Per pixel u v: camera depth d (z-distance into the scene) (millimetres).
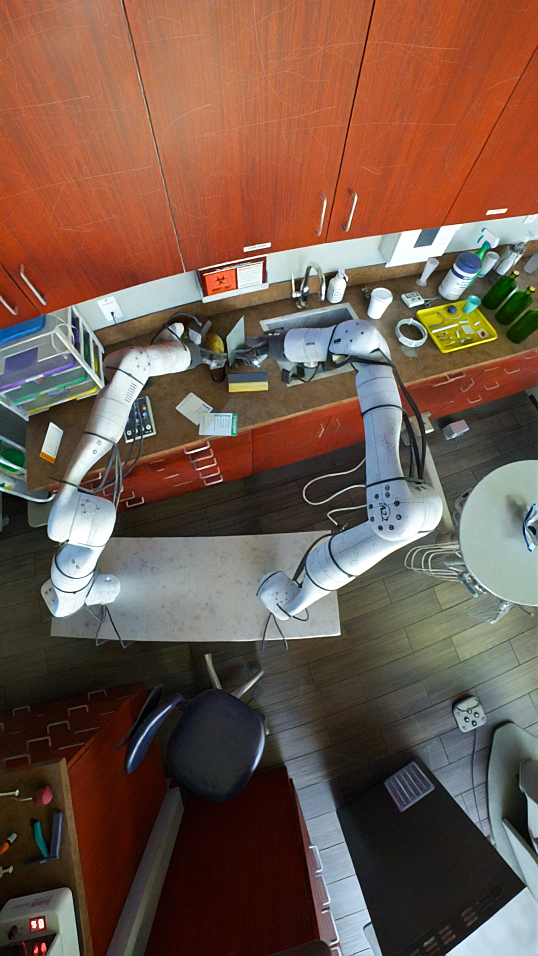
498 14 416
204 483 1715
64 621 984
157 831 1063
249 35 391
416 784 1243
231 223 684
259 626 964
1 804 748
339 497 1939
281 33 396
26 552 1879
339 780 1373
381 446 469
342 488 1959
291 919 725
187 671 1606
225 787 1029
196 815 1218
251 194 630
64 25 333
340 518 1891
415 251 1175
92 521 484
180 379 1245
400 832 1059
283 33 396
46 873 685
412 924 774
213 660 1624
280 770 1385
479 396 1798
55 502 474
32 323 863
